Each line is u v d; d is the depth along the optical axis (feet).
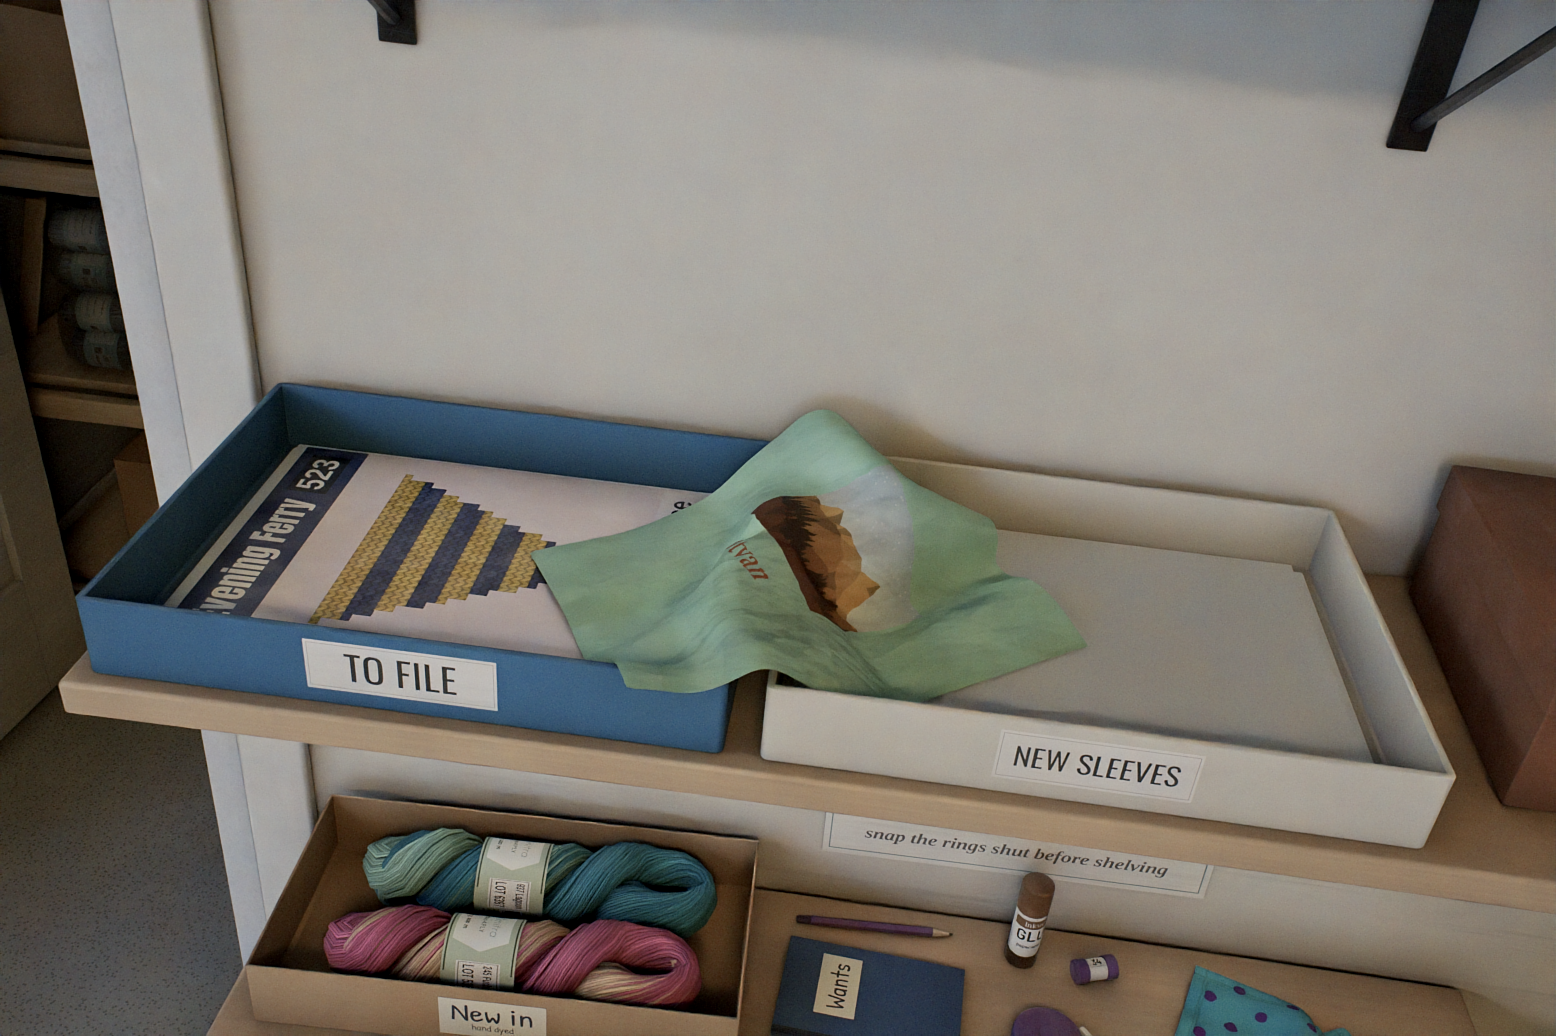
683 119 2.661
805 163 2.680
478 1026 3.198
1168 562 2.928
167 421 3.168
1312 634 2.744
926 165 2.655
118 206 2.896
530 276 2.873
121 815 7.084
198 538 2.729
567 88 2.655
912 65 2.559
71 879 6.716
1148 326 2.778
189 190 2.808
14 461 7.163
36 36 6.612
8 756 7.383
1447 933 3.560
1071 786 2.306
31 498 7.346
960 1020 3.360
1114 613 2.753
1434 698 2.648
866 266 2.778
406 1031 3.229
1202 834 2.291
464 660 2.309
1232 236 2.662
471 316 2.938
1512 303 2.671
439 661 2.316
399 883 3.425
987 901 3.690
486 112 2.698
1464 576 2.680
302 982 3.163
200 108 2.713
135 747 7.503
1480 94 2.477
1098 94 2.549
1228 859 2.309
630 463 3.031
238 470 2.867
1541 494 2.711
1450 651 2.694
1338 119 2.526
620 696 2.315
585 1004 3.129
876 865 3.666
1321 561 2.906
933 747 2.296
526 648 2.518
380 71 2.680
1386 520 2.950
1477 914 3.513
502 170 2.758
